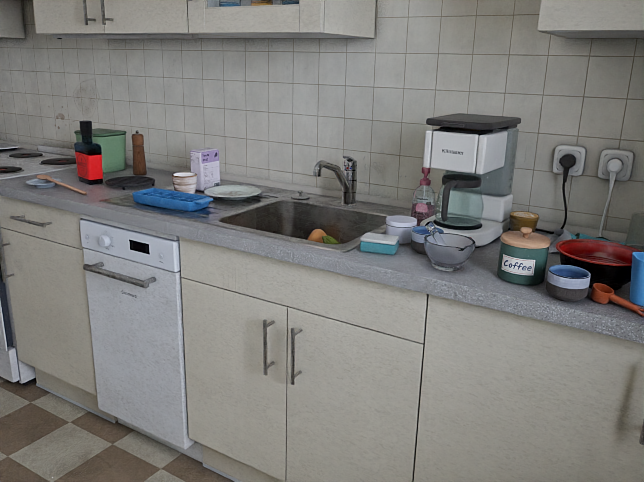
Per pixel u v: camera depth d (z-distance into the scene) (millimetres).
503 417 1353
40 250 2189
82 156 2205
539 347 1270
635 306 1162
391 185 2003
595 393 1230
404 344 1448
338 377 1581
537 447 1326
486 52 1740
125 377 2074
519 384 1314
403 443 1518
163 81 2445
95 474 2022
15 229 2246
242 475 1979
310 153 2146
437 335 1394
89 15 2109
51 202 2020
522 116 1728
